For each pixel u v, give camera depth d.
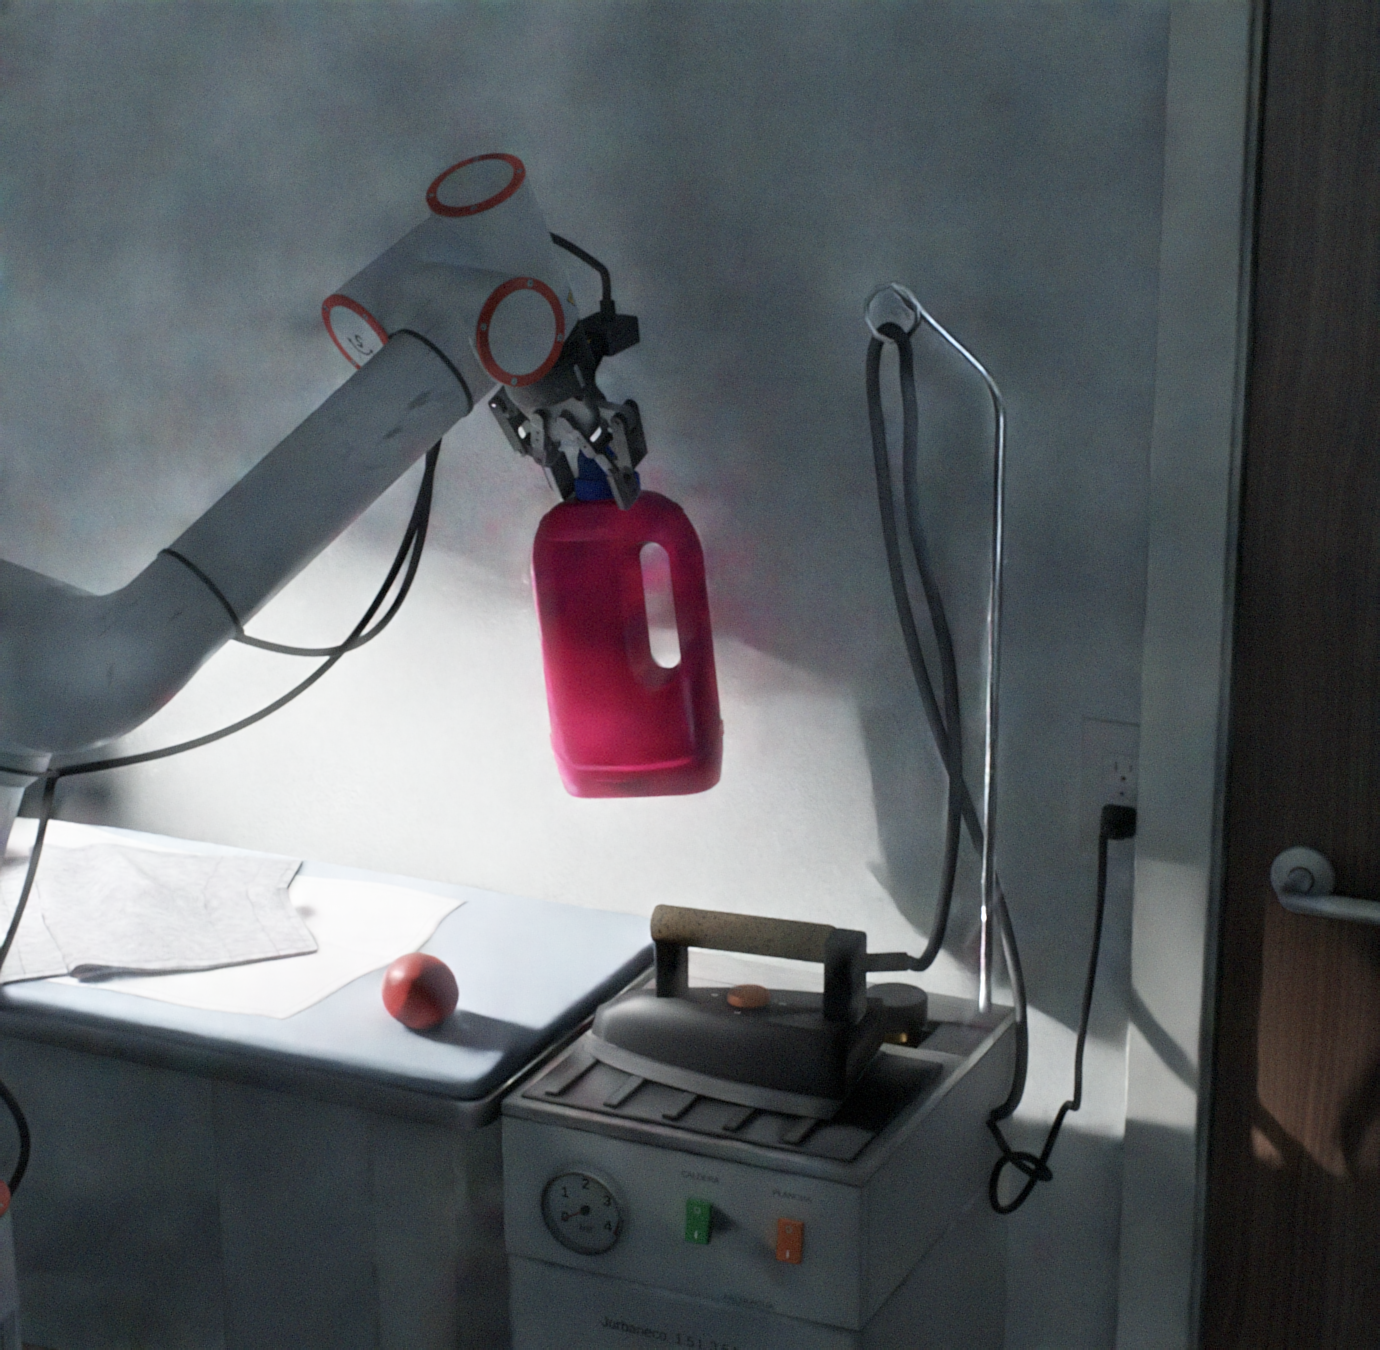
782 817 2.650
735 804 2.667
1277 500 2.382
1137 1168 2.575
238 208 2.723
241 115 2.696
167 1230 3.085
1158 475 2.403
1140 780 2.479
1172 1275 2.588
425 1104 2.349
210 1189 3.046
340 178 2.670
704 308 2.552
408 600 2.757
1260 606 2.411
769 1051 2.291
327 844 2.869
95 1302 3.154
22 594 2.085
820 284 2.501
